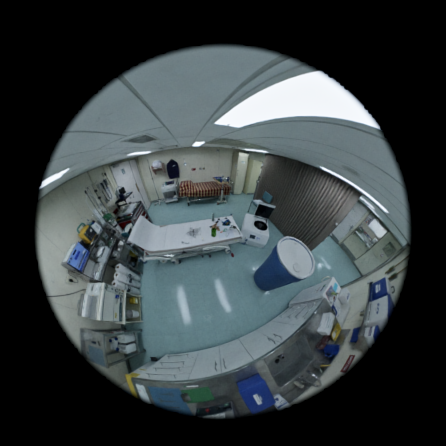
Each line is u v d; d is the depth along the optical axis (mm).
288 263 874
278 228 2720
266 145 1007
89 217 652
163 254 1364
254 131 504
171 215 2839
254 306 1287
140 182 2449
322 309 526
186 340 829
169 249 1305
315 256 2025
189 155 2741
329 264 1802
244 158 3014
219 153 3025
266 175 2585
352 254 1765
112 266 986
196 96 126
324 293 670
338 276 1485
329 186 1046
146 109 122
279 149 1015
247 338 775
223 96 133
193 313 1159
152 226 1483
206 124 436
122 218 1299
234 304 1316
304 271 796
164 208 3118
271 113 189
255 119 284
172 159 2618
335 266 1730
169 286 1414
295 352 362
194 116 289
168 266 1684
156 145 1027
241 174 3512
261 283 1377
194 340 849
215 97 139
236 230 1719
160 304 1158
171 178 3068
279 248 1015
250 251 2101
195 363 413
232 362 383
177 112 216
